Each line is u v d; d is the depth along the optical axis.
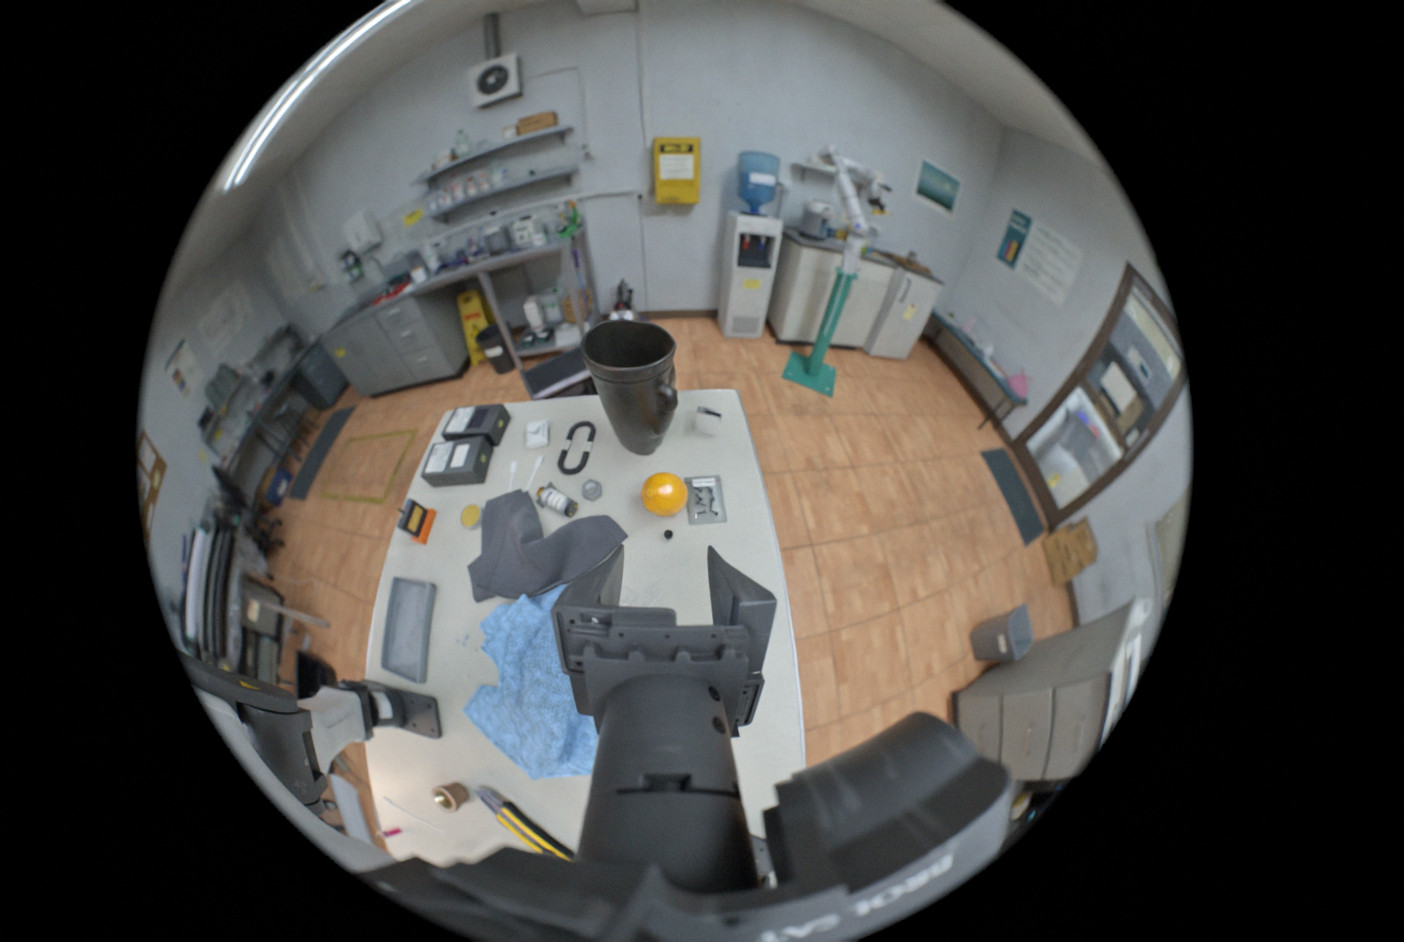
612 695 0.097
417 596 0.328
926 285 1.381
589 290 1.976
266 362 1.123
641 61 0.669
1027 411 1.165
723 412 0.551
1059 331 0.682
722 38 0.498
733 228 1.458
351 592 0.920
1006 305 1.166
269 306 0.958
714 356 1.973
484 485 0.463
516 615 0.304
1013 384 1.167
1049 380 0.889
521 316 2.182
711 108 0.959
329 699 0.087
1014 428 1.325
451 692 0.249
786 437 1.520
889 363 1.992
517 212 1.452
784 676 0.278
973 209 1.013
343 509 1.242
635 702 0.086
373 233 1.134
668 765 0.056
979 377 1.682
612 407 0.376
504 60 0.453
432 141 0.806
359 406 1.939
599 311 2.186
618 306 1.852
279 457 1.412
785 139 1.086
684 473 0.471
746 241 1.519
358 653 0.724
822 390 1.737
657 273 1.987
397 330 1.438
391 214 1.123
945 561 0.998
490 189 1.137
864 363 1.968
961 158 0.690
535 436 0.507
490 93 0.641
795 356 1.965
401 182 0.957
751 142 1.140
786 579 1.069
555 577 0.351
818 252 1.387
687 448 0.501
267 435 1.250
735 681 0.102
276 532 1.017
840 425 1.566
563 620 0.119
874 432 1.529
